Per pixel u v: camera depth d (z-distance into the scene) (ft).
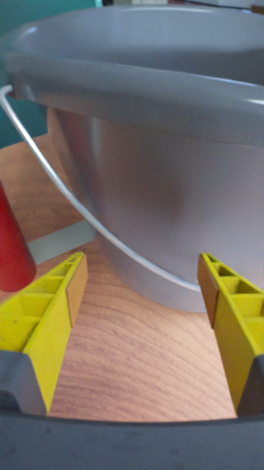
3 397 0.182
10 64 0.358
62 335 0.314
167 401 0.773
